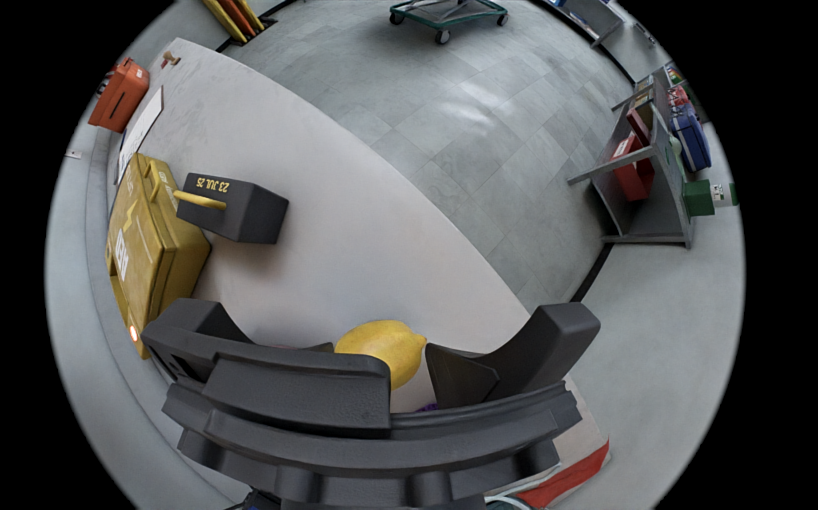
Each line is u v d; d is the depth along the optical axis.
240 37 0.792
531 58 0.929
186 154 0.194
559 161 1.035
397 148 1.058
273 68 0.984
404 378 0.126
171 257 0.143
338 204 0.202
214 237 0.206
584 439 0.233
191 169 0.197
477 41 0.936
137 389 0.152
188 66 0.166
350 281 0.208
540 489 0.236
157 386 0.206
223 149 0.195
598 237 1.074
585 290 1.036
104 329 0.129
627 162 0.513
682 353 0.216
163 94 0.172
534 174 1.052
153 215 0.127
